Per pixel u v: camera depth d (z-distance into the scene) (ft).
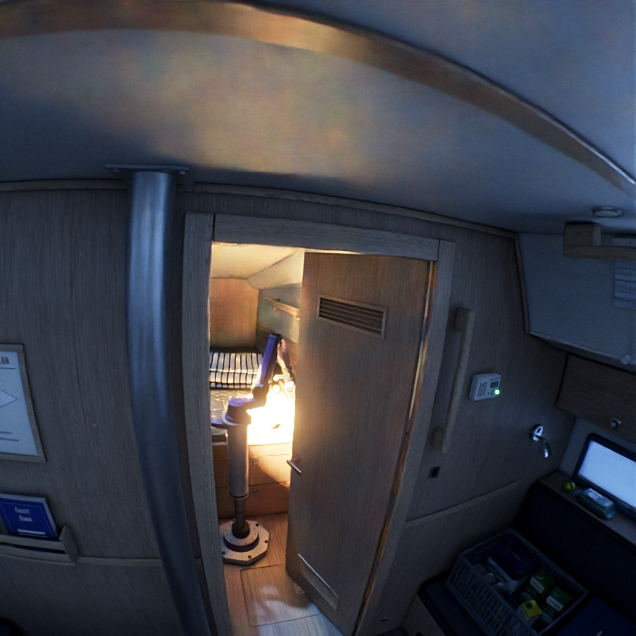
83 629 2.307
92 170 1.605
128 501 2.278
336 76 0.715
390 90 0.758
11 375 1.824
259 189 2.158
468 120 0.855
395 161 1.386
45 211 1.756
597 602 2.159
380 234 2.494
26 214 1.710
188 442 2.317
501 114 0.732
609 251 1.680
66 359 1.970
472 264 2.887
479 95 0.663
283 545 5.911
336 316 3.806
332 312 3.835
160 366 1.878
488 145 1.015
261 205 2.224
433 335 2.828
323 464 4.117
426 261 2.791
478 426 3.341
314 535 4.372
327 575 4.148
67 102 0.753
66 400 2.008
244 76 0.728
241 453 5.277
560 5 0.316
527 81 0.572
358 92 0.791
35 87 0.619
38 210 1.736
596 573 2.606
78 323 1.964
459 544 3.820
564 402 3.713
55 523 2.085
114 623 2.419
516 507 4.131
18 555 1.794
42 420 1.961
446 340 2.941
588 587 2.625
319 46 0.560
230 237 2.160
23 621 2.040
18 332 1.817
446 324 2.854
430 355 2.858
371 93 0.789
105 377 2.084
